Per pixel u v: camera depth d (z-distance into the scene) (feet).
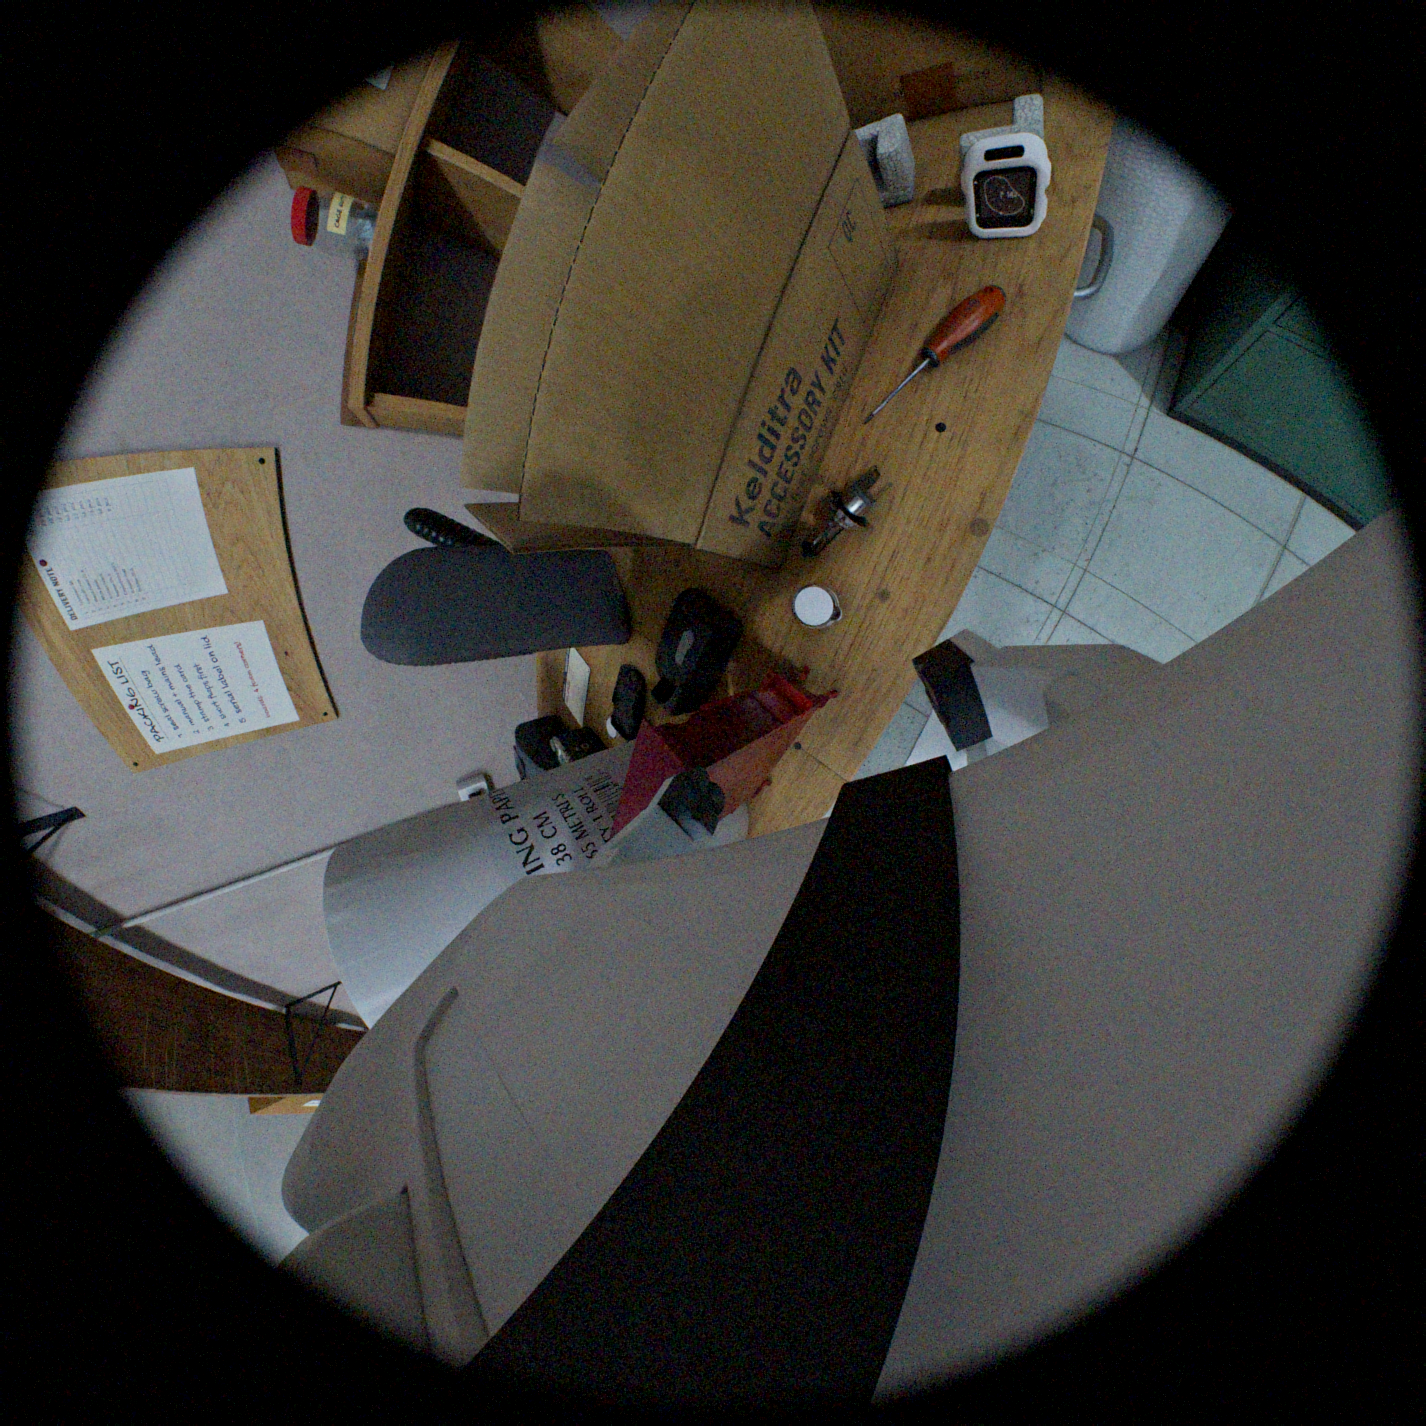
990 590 2.311
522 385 0.580
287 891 1.208
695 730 0.481
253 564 0.636
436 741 2.078
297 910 1.296
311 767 1.268
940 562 0.592
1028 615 2.126
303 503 0.738
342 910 0.327
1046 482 1.682
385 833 0.529
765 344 0.377
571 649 1.890
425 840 0.538
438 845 0.541
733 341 0.334
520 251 0.312
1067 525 1.679
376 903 0.377
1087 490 1.462
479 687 2.200
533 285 0.397
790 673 0.798
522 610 1.005
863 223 0.244
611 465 0.352
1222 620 0.882
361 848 0.456
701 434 0.425
